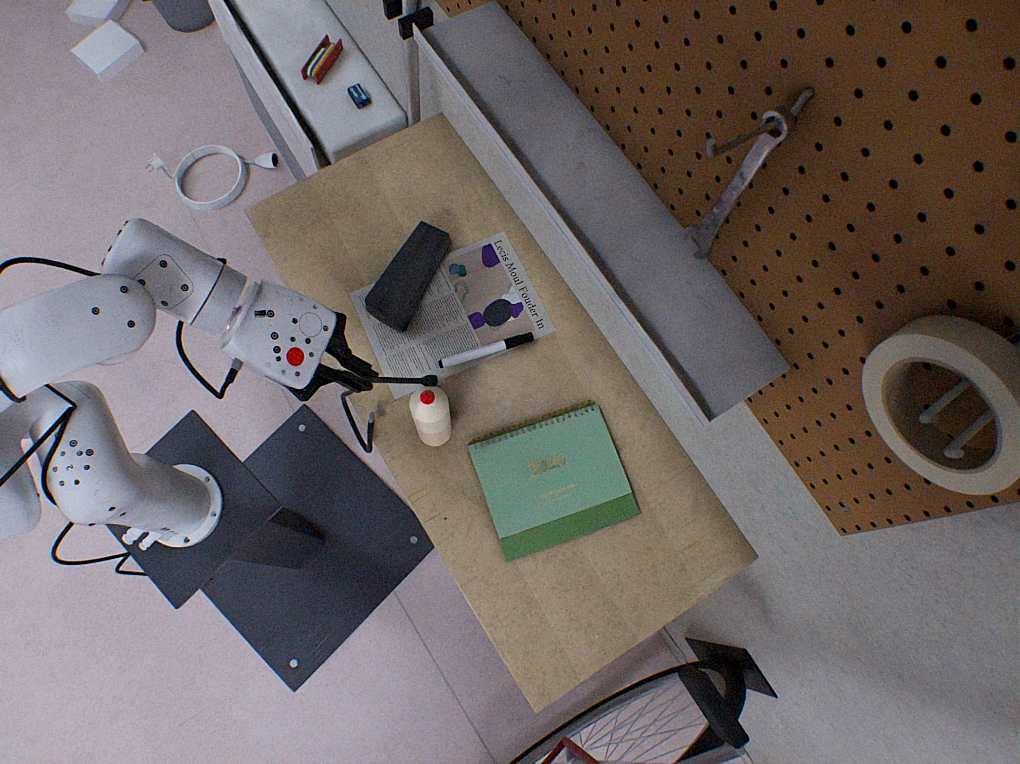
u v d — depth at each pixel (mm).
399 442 910
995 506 421
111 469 708
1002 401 336
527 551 864
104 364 649
